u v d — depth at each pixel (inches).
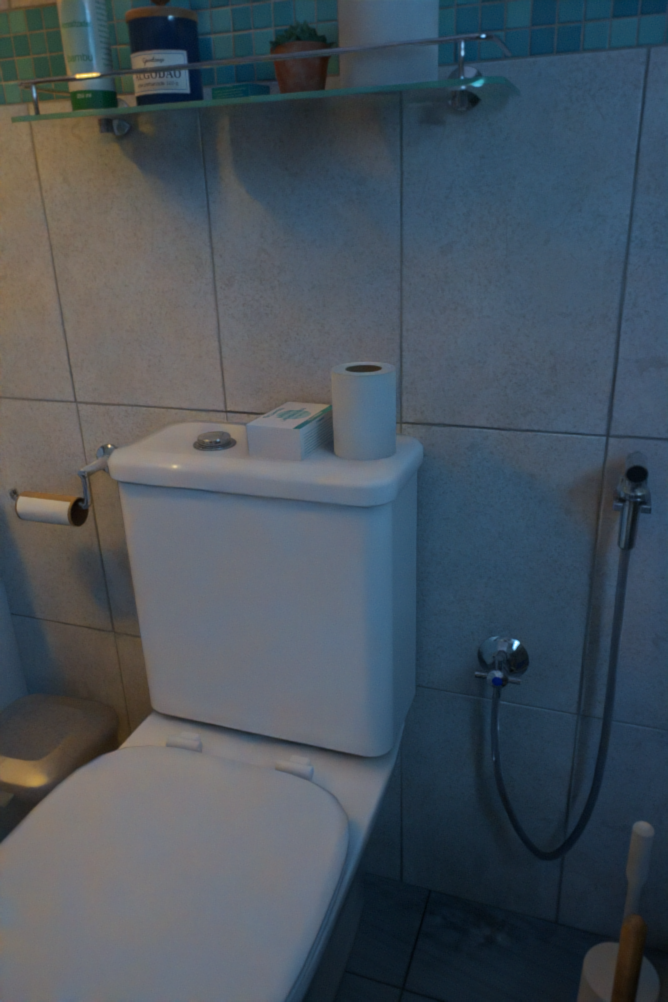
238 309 39.59
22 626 54.16
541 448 36.91
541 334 34.95
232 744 40.52
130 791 35.02
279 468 34.13
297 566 35.37
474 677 42.95
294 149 35.68
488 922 47.83
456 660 42.94
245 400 41.40
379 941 46.88
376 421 33.91
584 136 31.52
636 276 32.75
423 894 49.89
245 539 35.81
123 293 41.54
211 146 36.95
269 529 35.14
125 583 49.30
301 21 33.55
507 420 36.94
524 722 42.93
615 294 33.30
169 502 36.52
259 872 30.58
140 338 42.21
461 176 33.65
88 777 36.12
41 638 53.95
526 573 39.57
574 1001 43.02
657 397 34.25
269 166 36.36
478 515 39.29
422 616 42.64
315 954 29.29
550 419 36.23
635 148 31.08
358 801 36.40
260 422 35.33
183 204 38.51
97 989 26.25
